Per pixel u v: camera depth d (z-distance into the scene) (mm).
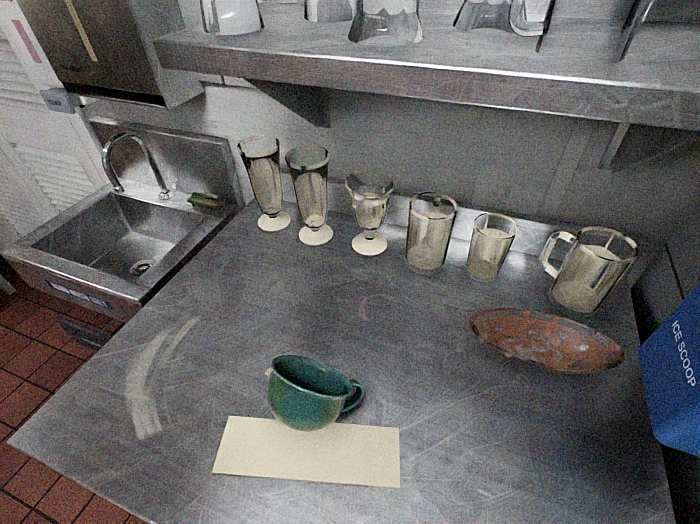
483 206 733
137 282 769
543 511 430
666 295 594
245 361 582
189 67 467
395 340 605
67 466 476
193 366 578
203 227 899
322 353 590
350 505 439
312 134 782
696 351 356
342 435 493
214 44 437
